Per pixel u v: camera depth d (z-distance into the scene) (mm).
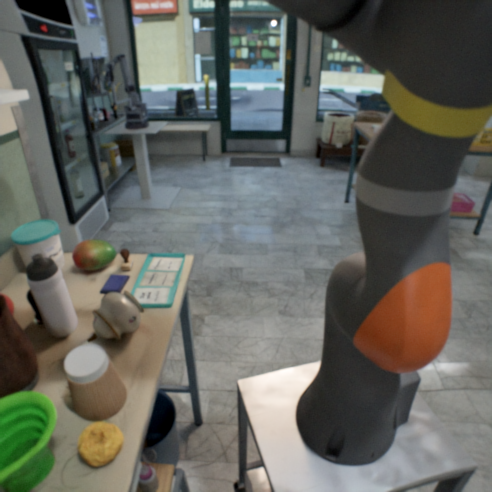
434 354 491
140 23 13435
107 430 532
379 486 646
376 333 504
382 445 684
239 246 2802
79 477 496
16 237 905
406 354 485
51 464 503
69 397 623
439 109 330
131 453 534
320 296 2246
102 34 4049
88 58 3280
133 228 3076
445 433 737
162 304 839
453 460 690
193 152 5085
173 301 859
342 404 646
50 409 478
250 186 3975
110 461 520
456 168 398
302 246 2799
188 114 5508
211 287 2330
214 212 3366
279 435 756
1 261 896
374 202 452
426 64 315
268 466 693
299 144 4932
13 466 412
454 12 288
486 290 2270
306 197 3686
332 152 4440
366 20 362
